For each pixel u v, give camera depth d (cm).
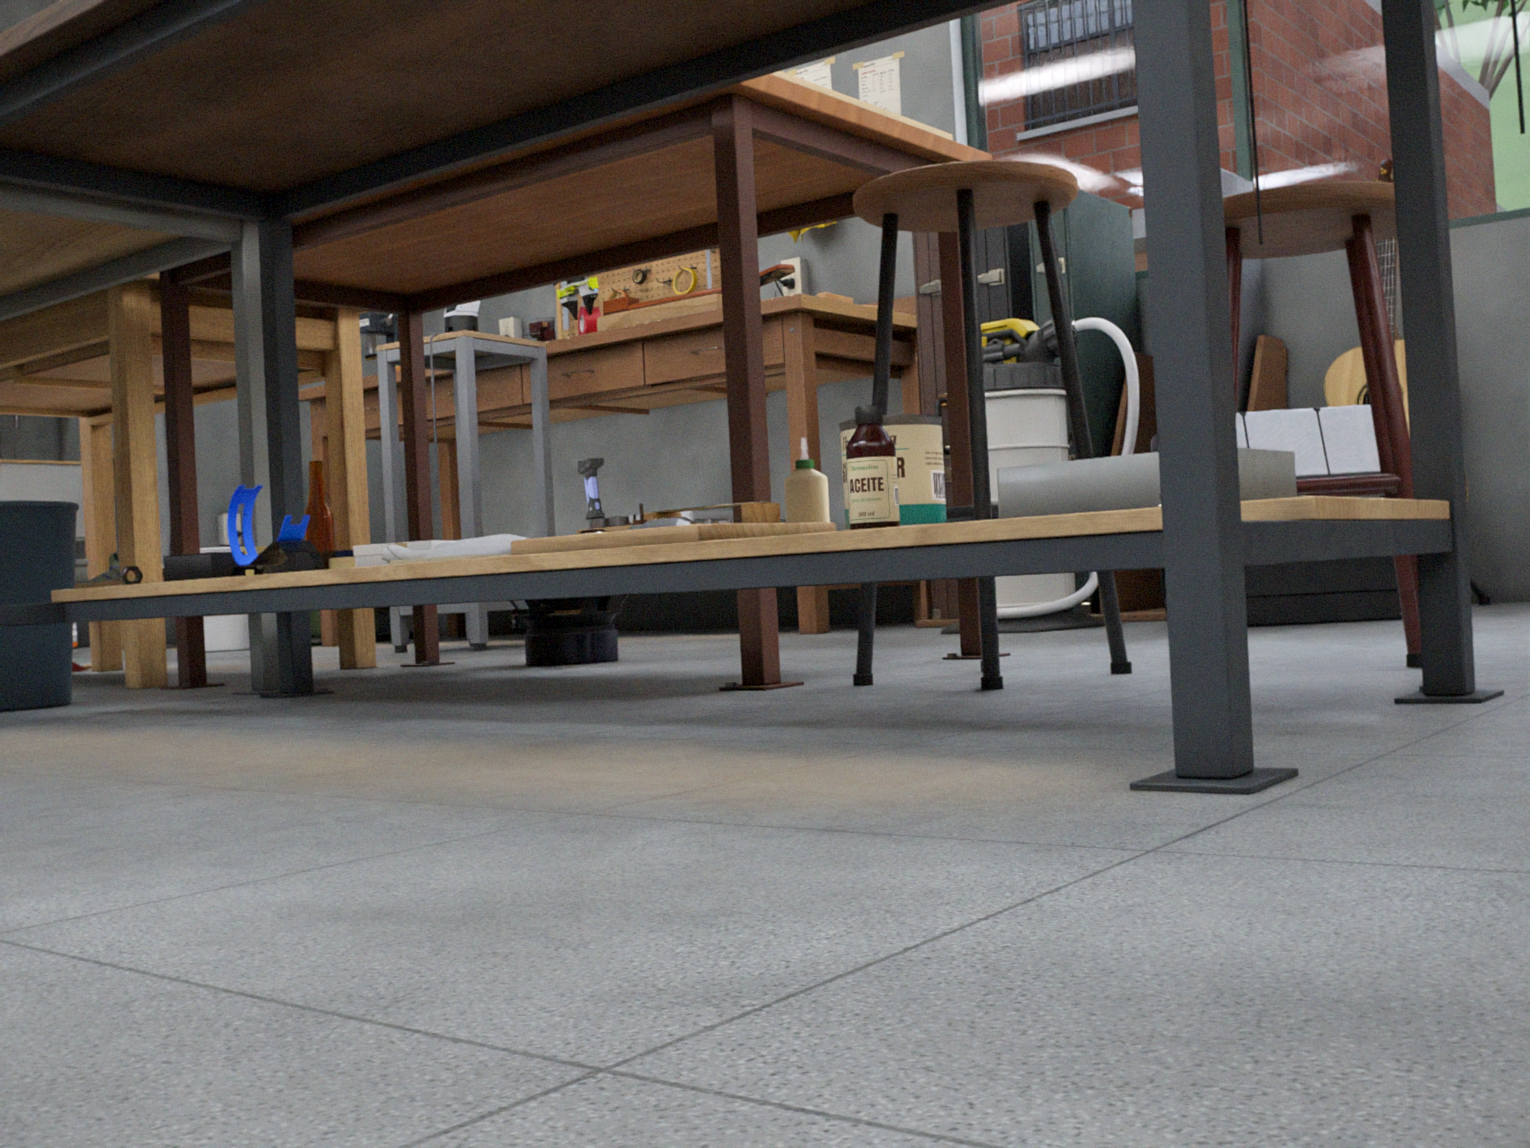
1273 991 52.5
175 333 302.3
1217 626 100.1
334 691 265.8
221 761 152.4
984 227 223.5
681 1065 48.1
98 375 355.0
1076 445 209.0
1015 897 70.3
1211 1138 39.4
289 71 197.3
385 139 229.5
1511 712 134.2
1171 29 100.6
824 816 97.5
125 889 83.5
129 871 89.4
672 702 200.6
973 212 200.5
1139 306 433.1
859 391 490.4
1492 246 376.6
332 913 74.6
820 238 497.5
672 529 162.3
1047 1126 41.0
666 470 539.5
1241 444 320.4
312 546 207.2
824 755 131.3
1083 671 217.5
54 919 76.0
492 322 589.7
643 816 101.6
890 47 479.4
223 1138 43.2
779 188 271.9
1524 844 75.2
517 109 219.0
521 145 222.9
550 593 164.9
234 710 228.9
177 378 302.3
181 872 88.3
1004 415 365.4
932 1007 53.1
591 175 256.6
